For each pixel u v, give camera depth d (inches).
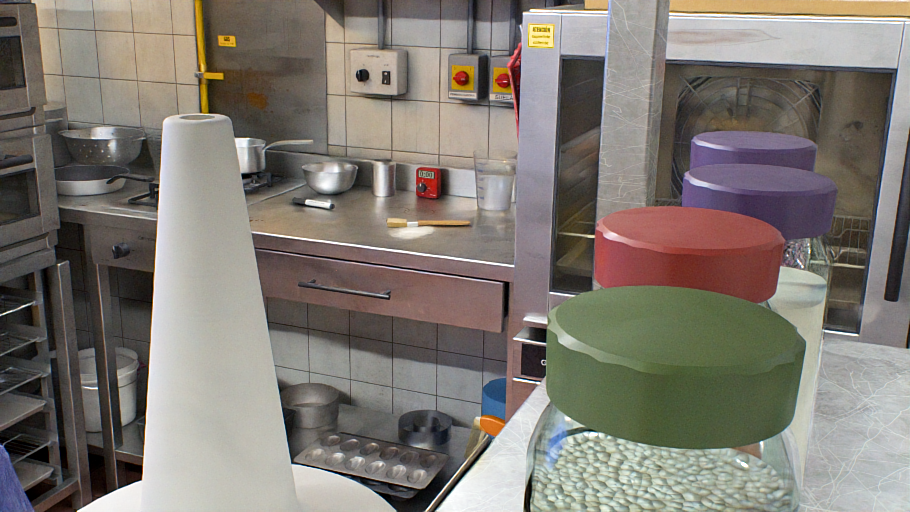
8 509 32.94
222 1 116.73
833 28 64.17
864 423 19.26
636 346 8.40
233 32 117.25
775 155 17.77
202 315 3.59
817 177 15.41
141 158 126.68
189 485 3.70
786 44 65.48
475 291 87.63
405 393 121.51
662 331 8.76
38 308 102.58
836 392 20.65
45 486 118.44
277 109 117.67
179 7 119.60
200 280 3.57
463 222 98.13
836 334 69.09
